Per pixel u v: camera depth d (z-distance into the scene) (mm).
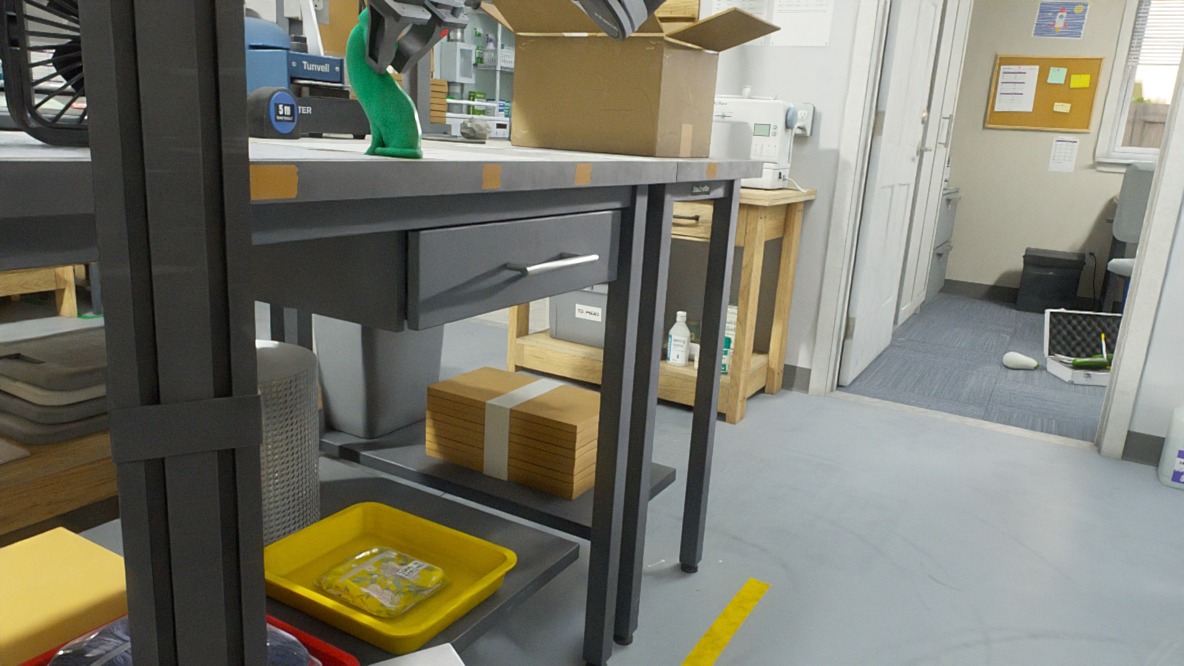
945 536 2087
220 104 354
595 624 1446
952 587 1844
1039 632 1691
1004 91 5293
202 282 367
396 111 794
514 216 1001
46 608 1145
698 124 1540
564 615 1641
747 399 3084
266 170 634
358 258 900
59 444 1703
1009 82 5270
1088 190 5177
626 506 1494
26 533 1815
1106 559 2022
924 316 4854
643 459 1460
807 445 2654
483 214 947
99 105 332
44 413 1718
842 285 3092
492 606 1268
